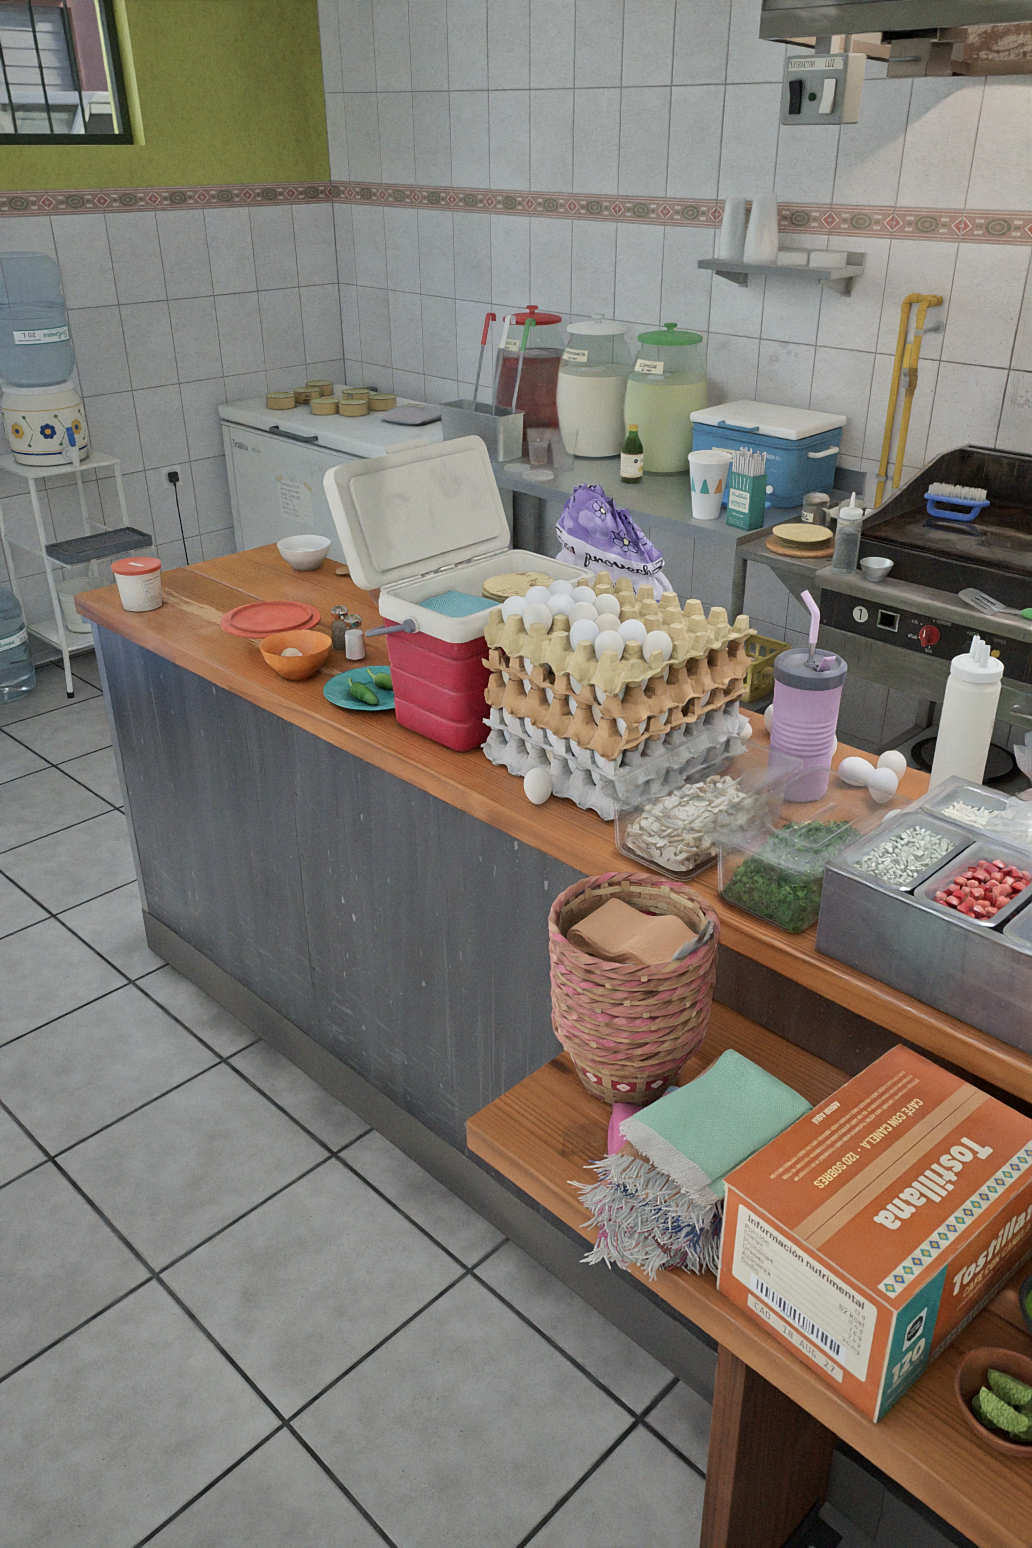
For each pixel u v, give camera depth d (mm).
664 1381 2033
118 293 4475
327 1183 2407
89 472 4614
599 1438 1948
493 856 1914
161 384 4705
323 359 5185
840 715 4056
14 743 4113
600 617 1766
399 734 2024
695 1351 1972
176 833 2740
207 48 4430
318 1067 2618
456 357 4772
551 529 4717
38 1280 2217
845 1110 1274
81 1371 2058
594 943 1437
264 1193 2386
